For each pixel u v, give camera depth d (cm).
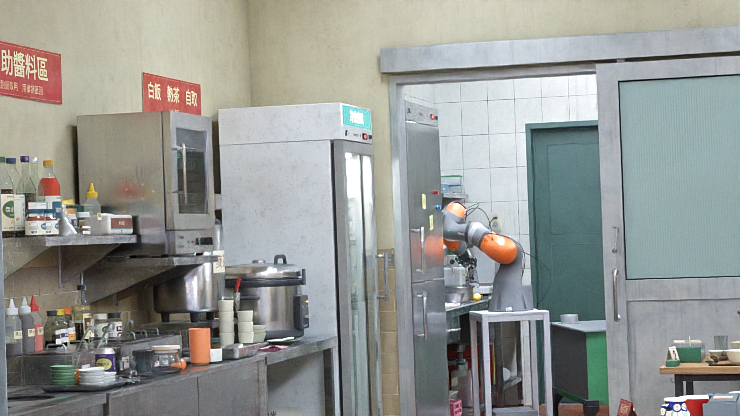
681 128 796.3
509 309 982.7
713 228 792.2
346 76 841.9
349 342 774.4
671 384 796.9
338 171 776.3
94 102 667.3
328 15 844.5
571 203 1259.8
